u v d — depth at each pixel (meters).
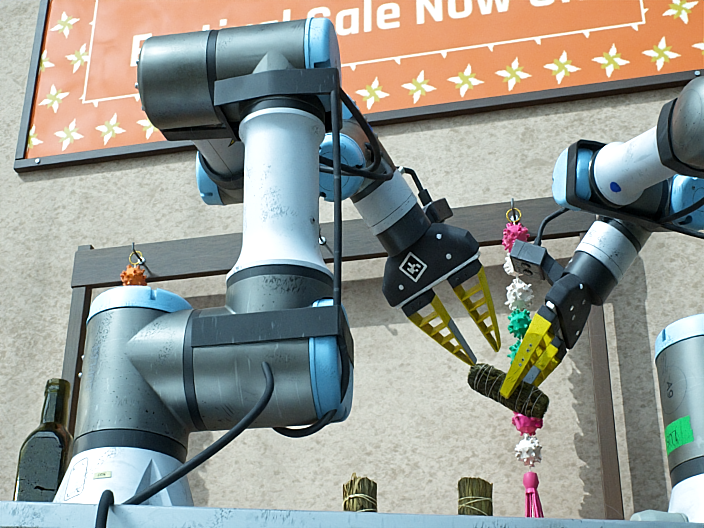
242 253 0.898
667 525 0.695
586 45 1.824
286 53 0.935
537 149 1.771
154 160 1.927
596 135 1.759
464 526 0.684
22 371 1.803
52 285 1.862
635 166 1.131
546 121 1.790
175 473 0.754
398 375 1.658
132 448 0.831
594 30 1.833
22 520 0.662
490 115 1.818
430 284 1.281
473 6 1.908
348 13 1.961
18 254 1.905
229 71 0.942
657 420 1.545
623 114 1.764
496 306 1.671
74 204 1.924
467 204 1.756
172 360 0.854
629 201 1.192
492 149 1.789
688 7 1.812
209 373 0.848
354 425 1.639
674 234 1.658
